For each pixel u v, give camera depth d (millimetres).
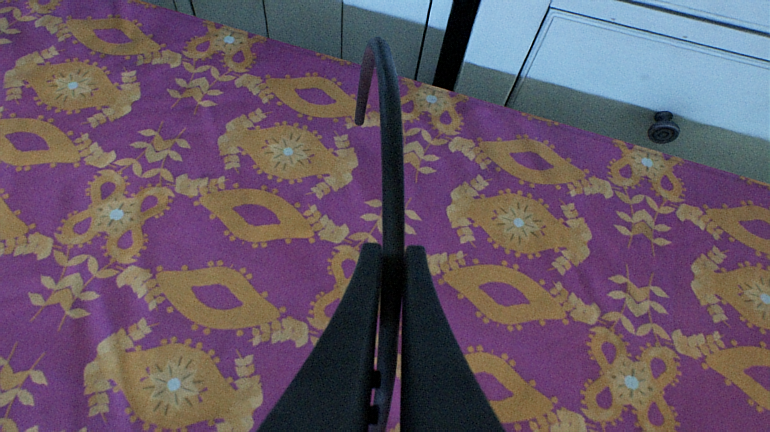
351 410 54
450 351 64
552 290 443
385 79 94
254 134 495
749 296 455
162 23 553
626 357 421
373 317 73
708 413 405
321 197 468
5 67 509
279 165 481
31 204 443
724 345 432
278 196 465
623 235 474
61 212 442
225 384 387
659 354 424
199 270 427
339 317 70
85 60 521
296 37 712
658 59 522
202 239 440
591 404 401
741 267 468
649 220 484
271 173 476
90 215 443
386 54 102
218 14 714
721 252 474
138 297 413
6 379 377
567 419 394
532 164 504
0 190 447
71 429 365
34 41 527
